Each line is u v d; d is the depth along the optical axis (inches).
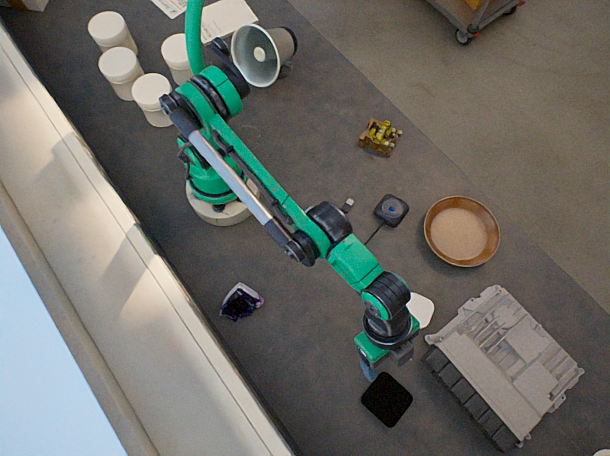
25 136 28.71
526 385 27.55
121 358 23.54
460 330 28.89
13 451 13.94
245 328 30.21
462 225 32.86
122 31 36.02
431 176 34.58
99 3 41.37
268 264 31.91
